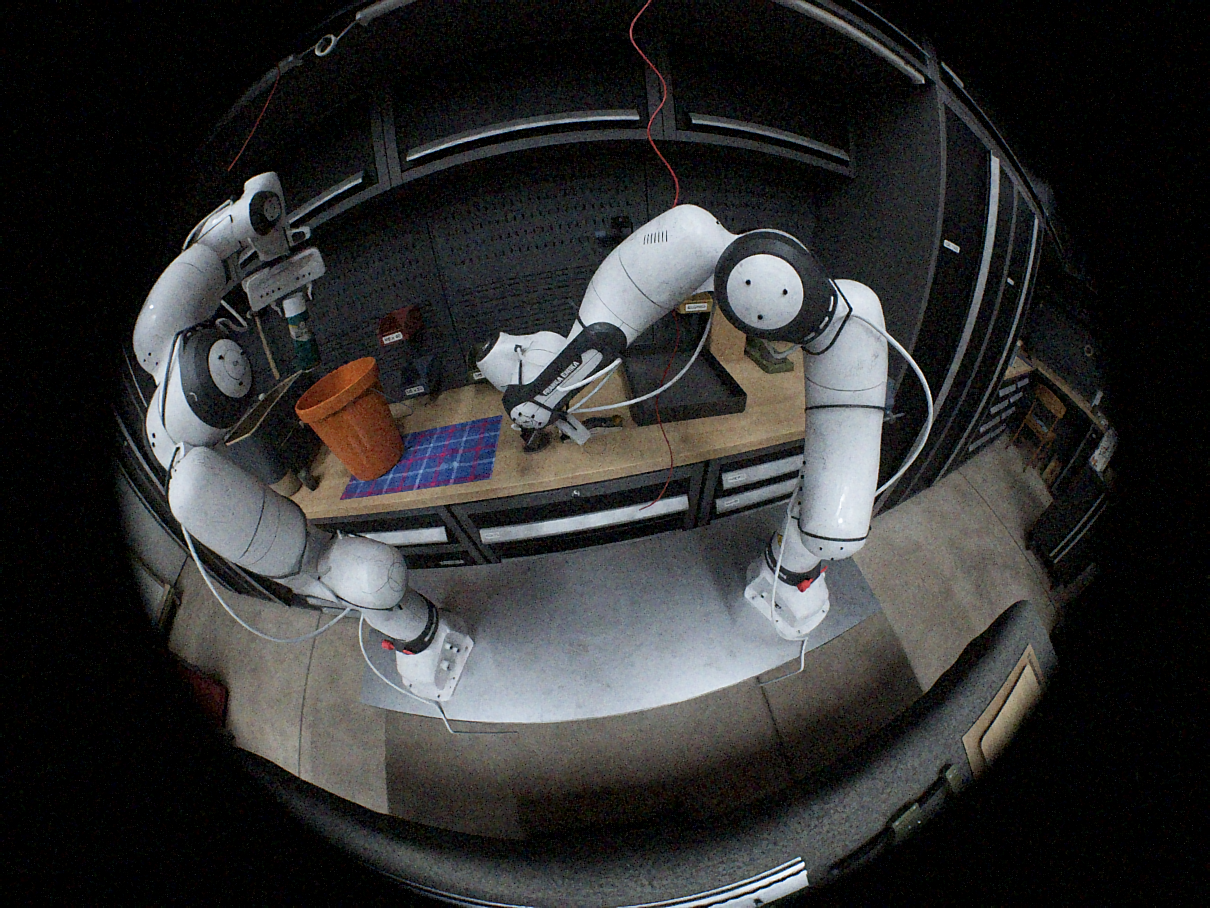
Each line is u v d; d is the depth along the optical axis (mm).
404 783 531
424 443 804
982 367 791
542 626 578
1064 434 876
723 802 543
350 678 878
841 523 308
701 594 611
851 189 626
